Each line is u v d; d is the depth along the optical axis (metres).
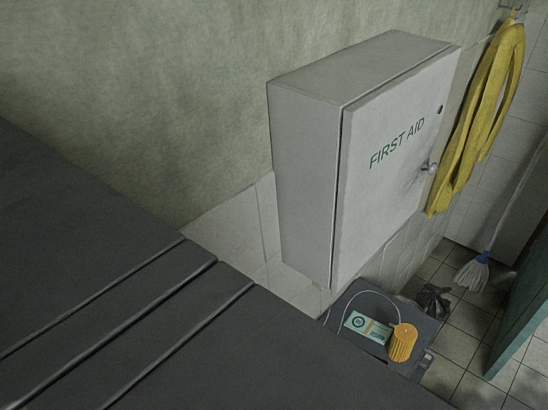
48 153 0.217
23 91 0.340
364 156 0.606
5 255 0.159
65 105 0.372
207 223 0.614
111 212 0.181
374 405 0.118
